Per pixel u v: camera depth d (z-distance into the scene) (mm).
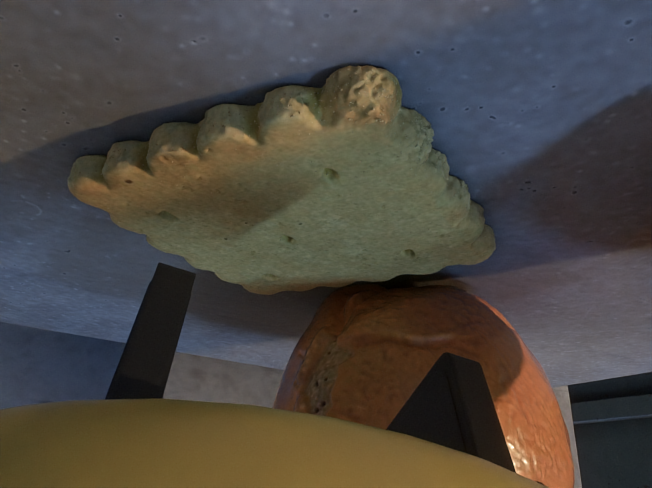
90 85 77
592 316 155
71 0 64
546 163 89
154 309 55
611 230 109
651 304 144
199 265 118
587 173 91
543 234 111
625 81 72
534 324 164
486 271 130
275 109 73
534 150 86
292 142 77
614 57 68
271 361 221
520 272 129
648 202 99
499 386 109
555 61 69
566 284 135
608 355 191
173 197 92
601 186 94
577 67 70
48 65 74
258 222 98
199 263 117
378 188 87
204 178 86
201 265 118
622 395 1213
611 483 1183
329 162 81
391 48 68
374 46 68
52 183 101
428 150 80
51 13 66
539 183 94
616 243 114
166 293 57
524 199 99
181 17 65
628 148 85
